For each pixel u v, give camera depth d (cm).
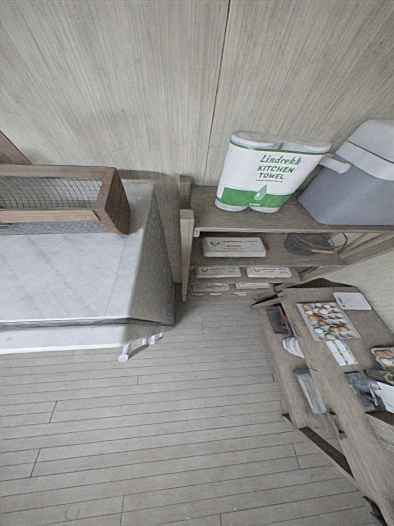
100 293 30.0
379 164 35.3
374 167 36.2
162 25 29.1
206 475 110.8
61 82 35.2
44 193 47.9
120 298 29.7
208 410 131.4
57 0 26.5
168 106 39.8
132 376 141.2
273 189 44.7
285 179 41.6
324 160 47.0
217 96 38.5
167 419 126.3
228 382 143.9
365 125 37.8
